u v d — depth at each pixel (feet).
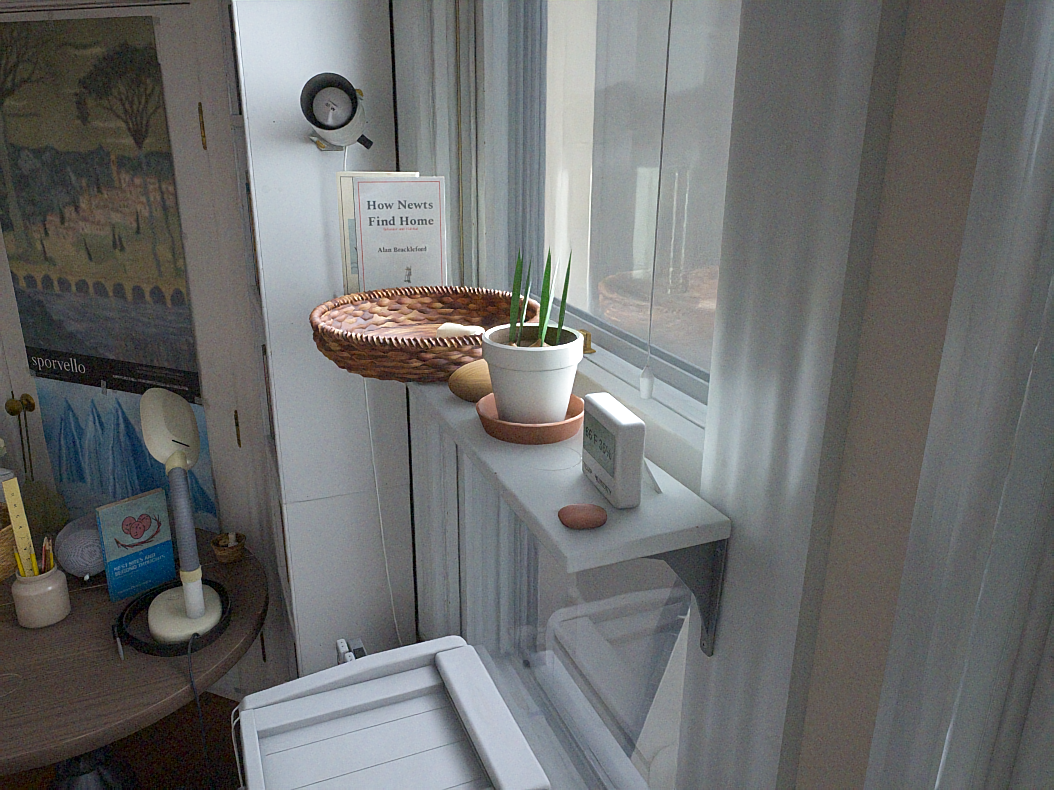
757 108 1.873
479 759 3.880
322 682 4.254
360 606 5.755
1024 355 0.732
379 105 4.762
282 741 3.998
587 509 2.046
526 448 2.547
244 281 6.764
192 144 6.619
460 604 5.438
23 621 5.706
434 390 3.068
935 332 1.557
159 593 6.069
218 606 5.849
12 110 7.233
